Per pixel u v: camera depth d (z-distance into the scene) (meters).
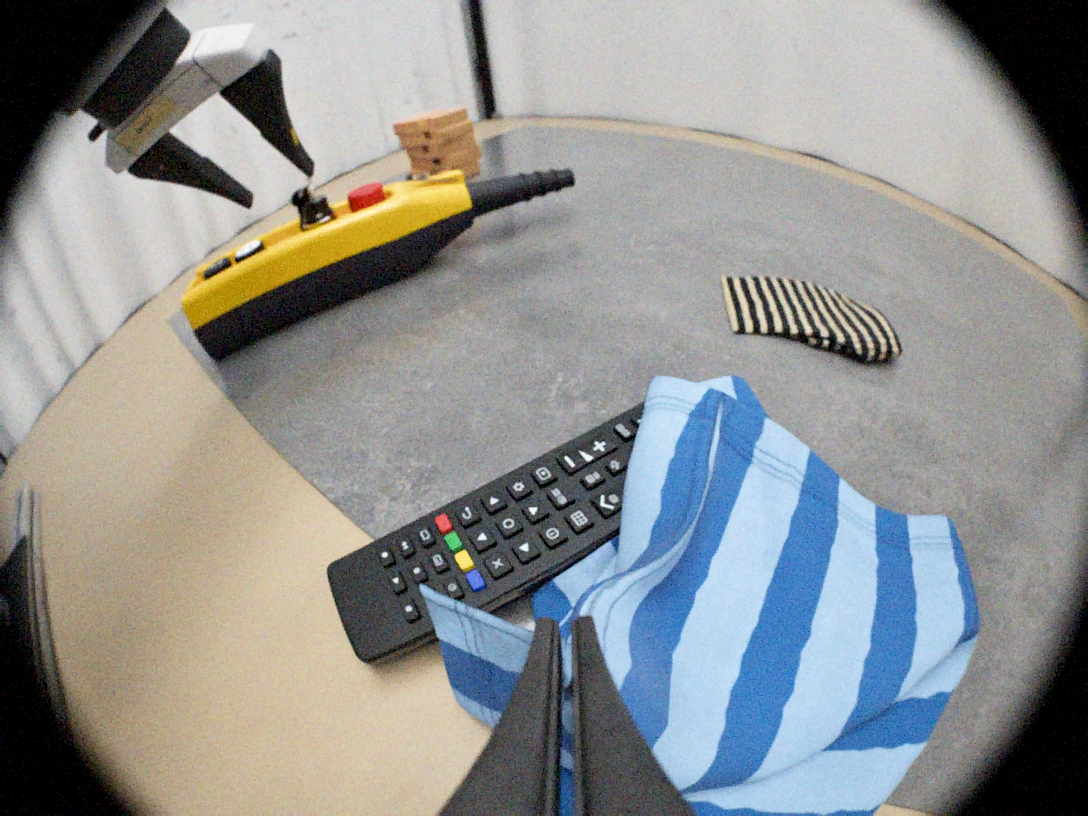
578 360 0.277
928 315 0.284
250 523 0.218
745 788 0.105
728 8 0.518
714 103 0.691
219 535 0.213
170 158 0.167
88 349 0.459
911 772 0.087
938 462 0.190
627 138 0.678
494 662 0.118
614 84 0.786
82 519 0.224
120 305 0.496
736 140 0.687
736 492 0.178
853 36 0.404
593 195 0.473
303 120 0.638
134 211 0.438
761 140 0.679
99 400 0.347
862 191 0.503
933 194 0.505
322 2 0.498
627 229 0.401
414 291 0.359
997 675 0.097
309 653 0.167
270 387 0.297
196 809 0.096
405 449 0.242
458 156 0.546
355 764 0.131
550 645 0.081
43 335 0.360
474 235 0.424
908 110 0.439
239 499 0.231
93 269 0.412
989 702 0.090
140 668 0.147
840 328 0.260
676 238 0.382
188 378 0.332
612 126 0.776
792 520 0.169
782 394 0.241
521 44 0.812
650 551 0.149
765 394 0.242
